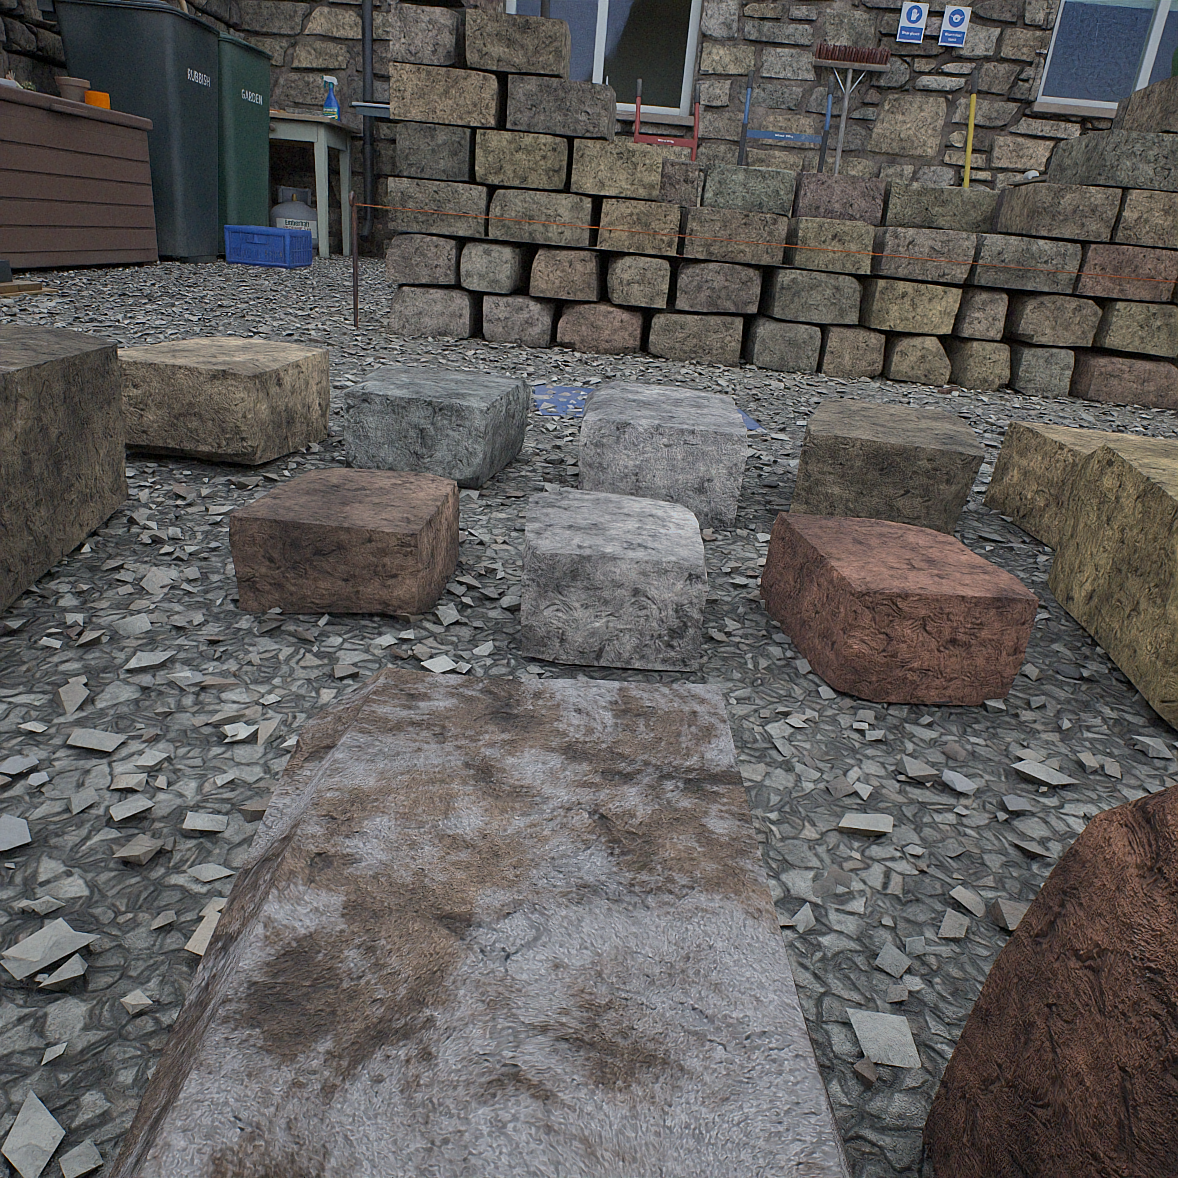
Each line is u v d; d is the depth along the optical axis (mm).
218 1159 93
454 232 2206
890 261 2185
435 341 2233
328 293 3198
